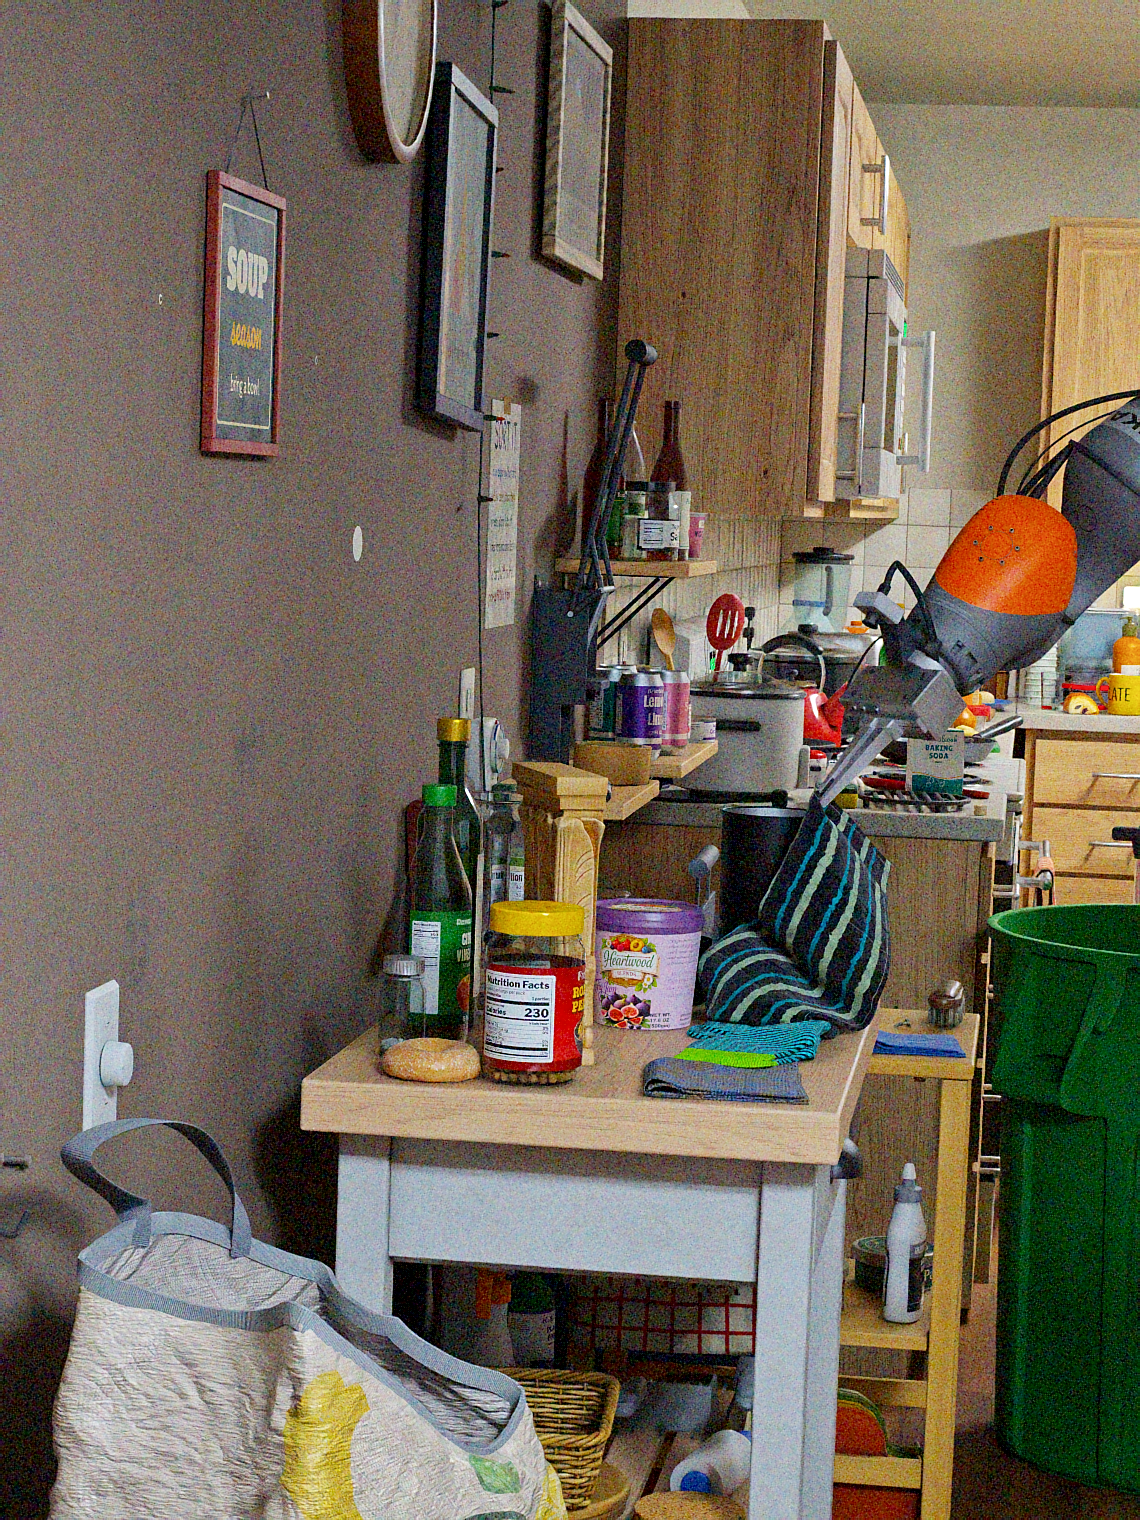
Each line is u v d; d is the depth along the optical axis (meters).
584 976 2.671
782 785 4.966
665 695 4.474
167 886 2.453
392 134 2.981
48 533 2.115
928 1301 3.491
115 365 2.248
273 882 2.801
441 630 3.540
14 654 2.056
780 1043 2.841
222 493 2.561
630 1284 3.332
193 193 2.430
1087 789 7.506
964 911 4.847
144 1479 1.953
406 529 3.316
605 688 4.232
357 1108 2.650
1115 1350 4.394
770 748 4.943
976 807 4.859
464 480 3.637
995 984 4.598
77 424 2.166
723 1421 3.138
